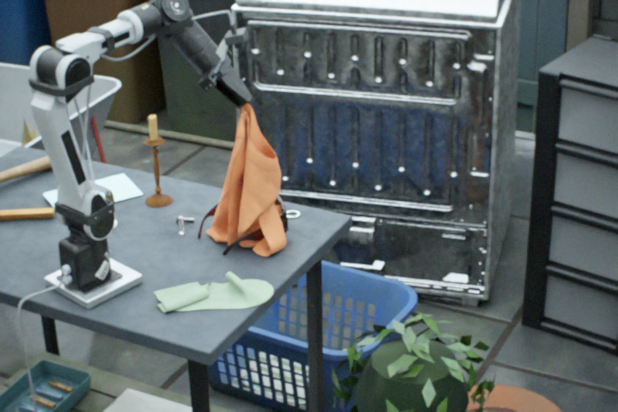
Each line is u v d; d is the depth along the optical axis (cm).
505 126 345.8
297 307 331.0
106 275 215.5
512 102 362.7
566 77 305.9
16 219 242.3
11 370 327.8
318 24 325.6
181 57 453.9
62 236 235.5
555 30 431.3
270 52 332.7
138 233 235.9
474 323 344.4
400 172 338.3
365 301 319.0
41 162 261.3
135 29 205.2
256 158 219.4
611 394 310.1
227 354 332.1
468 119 325.5
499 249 367.6
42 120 197.4
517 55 366.2
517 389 293.9
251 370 305.5
